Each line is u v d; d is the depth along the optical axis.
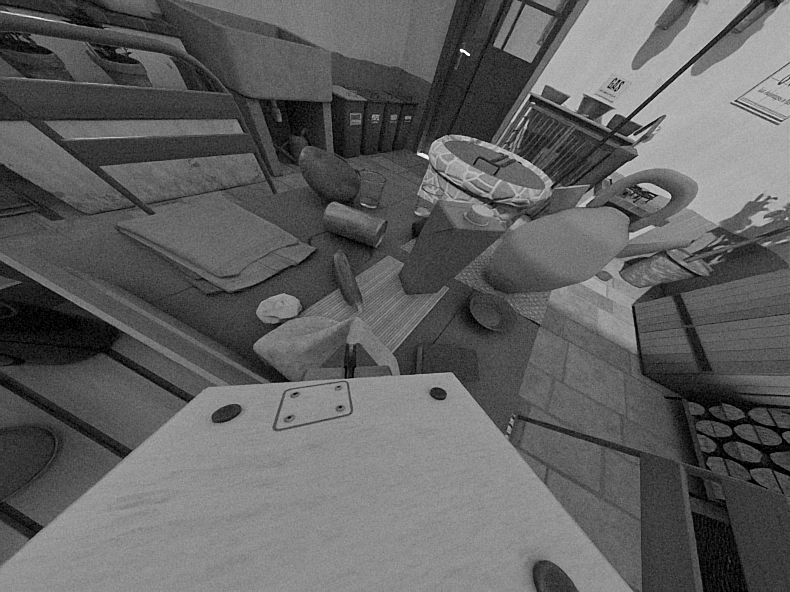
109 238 0.277
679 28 1.295
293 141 1.584
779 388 1.029
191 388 0.207
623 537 0.840
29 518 0.147
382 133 2.212
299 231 0.380
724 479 0.268
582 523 0.829
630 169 1.888
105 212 1.041
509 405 0.295
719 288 1.464
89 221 0.992
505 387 0.310
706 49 0.616
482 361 0.326
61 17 0.741
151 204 1.142
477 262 0.476
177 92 0.383
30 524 0.145
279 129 1.698
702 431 1.133
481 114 2.177
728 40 1.255
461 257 0.250
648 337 1.581
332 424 0.051
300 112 1.583
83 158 0.362
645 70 1.463
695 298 1.538
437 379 0.076
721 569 0.728
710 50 1.303
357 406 0.058
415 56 1.978
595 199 0.265
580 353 1.393
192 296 0.263
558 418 1.072
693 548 0.241
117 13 0.819
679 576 0.232
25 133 0.743
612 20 1.378
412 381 0.073
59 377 0.186
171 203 1.188
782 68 1.240
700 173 1.712
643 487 0.308
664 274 1.945
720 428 1.095
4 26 0.257
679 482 0.288
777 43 1.197
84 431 0.175
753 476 0.914
